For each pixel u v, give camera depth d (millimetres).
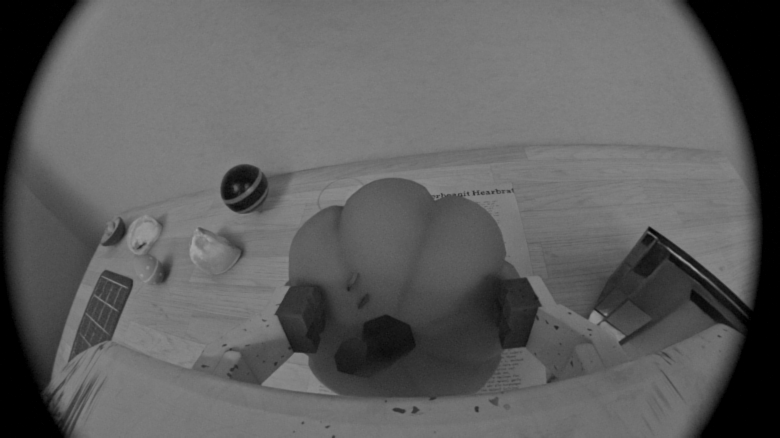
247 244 365
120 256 458
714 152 245
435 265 90
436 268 90
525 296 76
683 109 229
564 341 63
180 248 404
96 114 328
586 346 53
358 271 95
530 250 262
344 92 324
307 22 250
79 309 400
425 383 97
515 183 317
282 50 278
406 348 93
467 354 93
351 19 247
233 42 265
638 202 252
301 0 229
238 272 338
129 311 348
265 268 331
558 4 195
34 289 558
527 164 330
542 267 247
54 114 303
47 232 665
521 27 228
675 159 267
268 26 252
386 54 279
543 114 311
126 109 330
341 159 415
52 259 685
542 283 79
